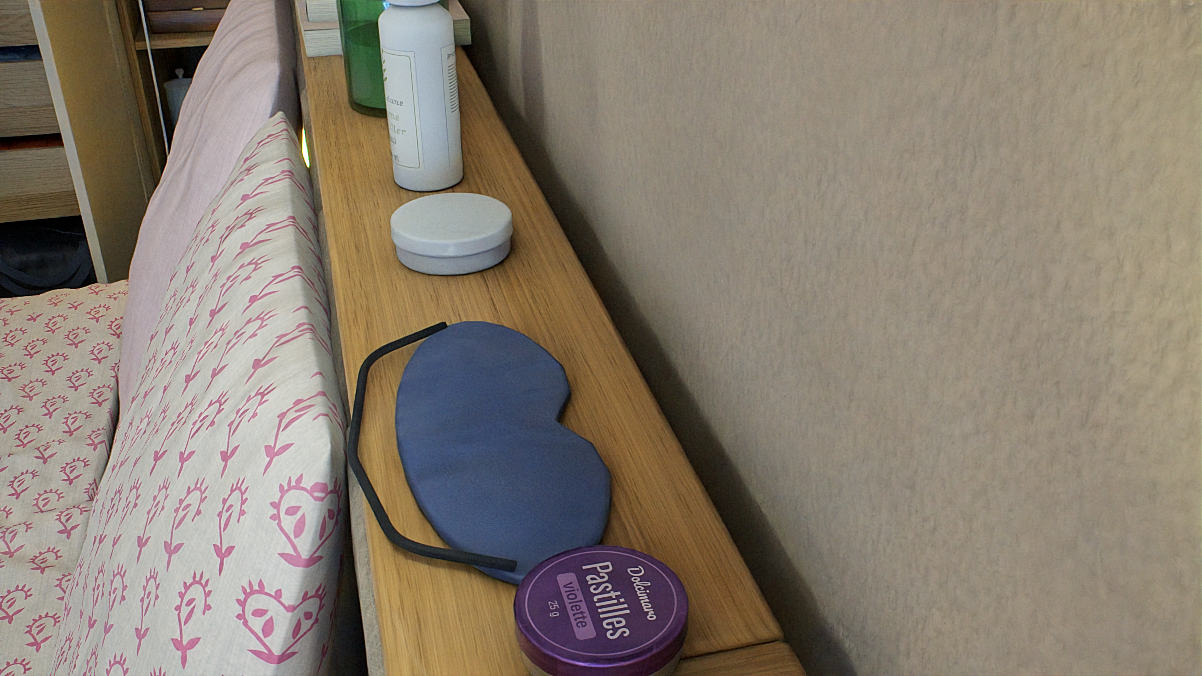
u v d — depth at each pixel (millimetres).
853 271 379
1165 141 234
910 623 372
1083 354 268
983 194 300
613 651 374
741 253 480
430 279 644
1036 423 290
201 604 668
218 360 762
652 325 630
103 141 2375
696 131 516
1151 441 250
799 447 445
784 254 435
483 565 429
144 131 2675
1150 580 256
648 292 629
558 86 786
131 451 857
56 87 2116
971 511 326
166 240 1309
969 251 310
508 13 936
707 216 516
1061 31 261
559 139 806
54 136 2859
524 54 892
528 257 667
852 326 385
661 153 572
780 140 425
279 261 819
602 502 462
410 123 725
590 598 395
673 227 569
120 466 864
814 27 385
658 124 571
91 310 1777
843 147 375
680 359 586
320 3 1007
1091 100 254
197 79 1425
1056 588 291
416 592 428
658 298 611
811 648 460
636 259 645
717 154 493
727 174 484
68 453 1467
